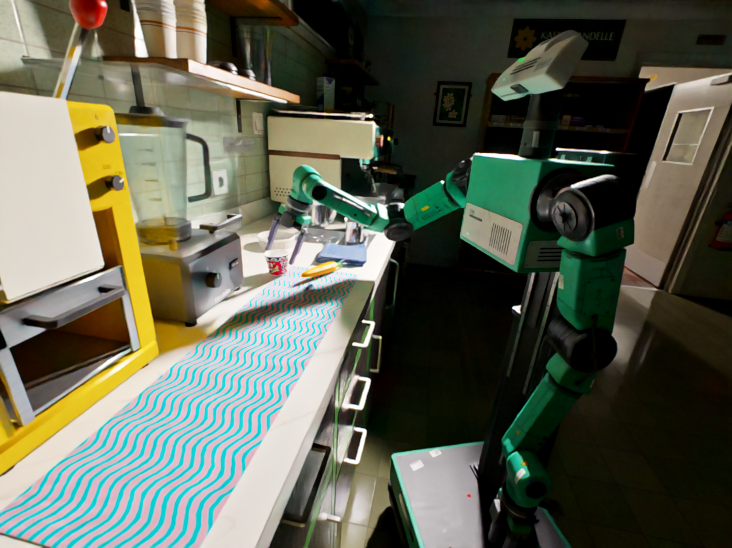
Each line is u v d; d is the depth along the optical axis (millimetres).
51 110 377
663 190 3737
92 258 445
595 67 2996
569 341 610
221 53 1188
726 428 1789
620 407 1889
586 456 1570
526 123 689
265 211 1627
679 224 3443
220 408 498
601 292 575
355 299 863
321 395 537
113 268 477
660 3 2717
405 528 1079
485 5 2946
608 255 548
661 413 1864
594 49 2951
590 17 2878
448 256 3819
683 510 1358
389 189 1933
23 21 628
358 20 2879
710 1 2652
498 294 3229
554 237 654
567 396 666
